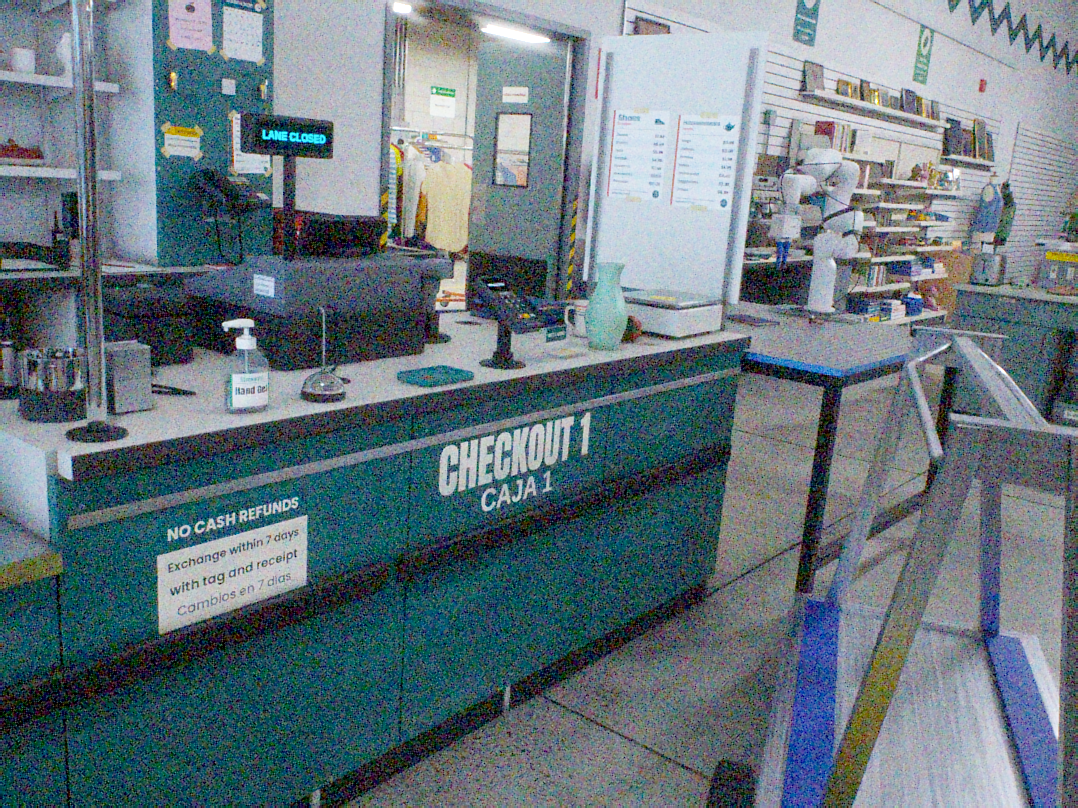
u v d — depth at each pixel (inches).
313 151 80.65
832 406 115.27
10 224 139.46
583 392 95.12
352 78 180.16
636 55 123.28
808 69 316.12
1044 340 224.16
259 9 147.02
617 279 100.61
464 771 88.20
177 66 138.96
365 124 184.63
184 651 64.30
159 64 136.87
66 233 57.05
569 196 238.01
